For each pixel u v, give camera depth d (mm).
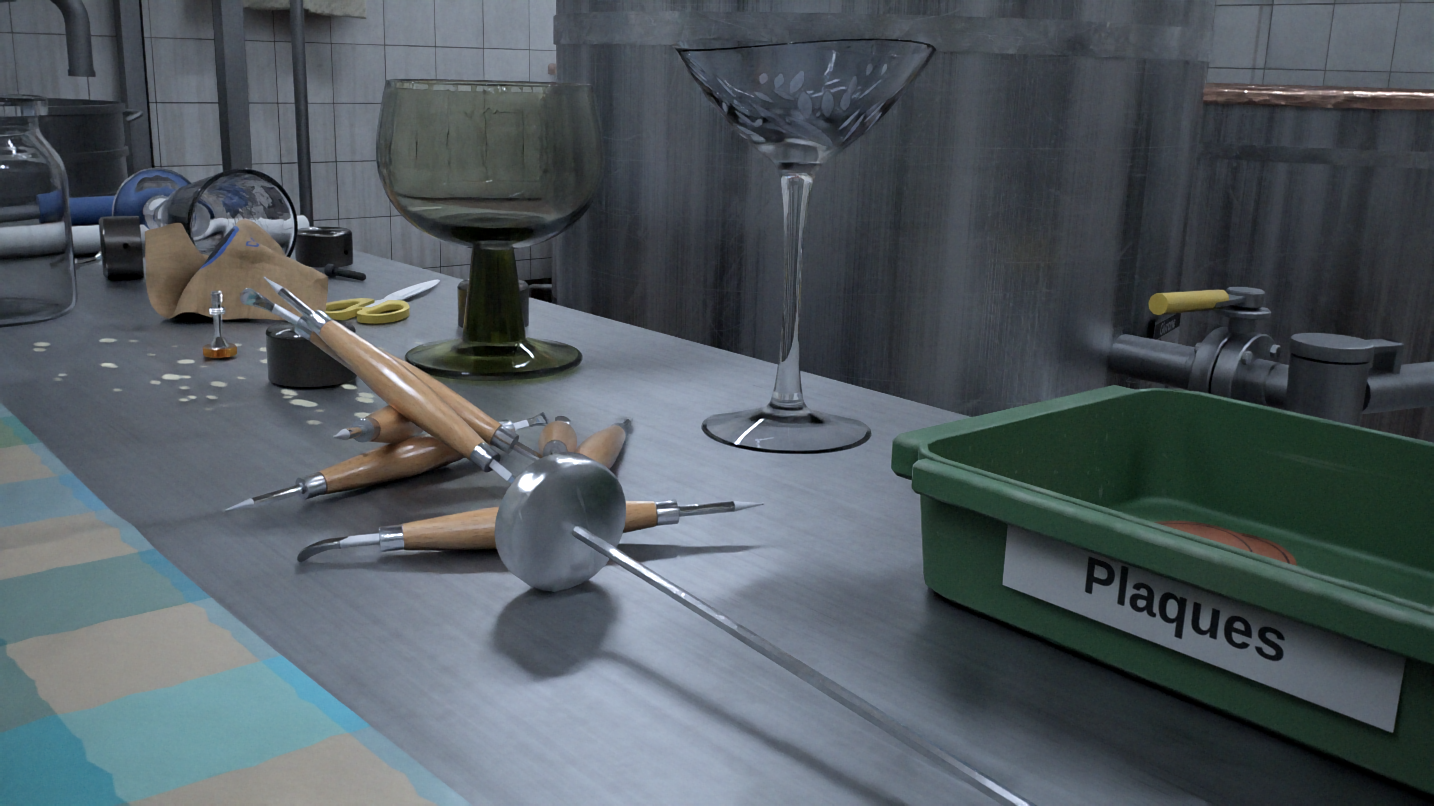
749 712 360
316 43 4528
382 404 666
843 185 1208
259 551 466
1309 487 489
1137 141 1268
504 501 423
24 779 316
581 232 1402
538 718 354
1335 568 467
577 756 335
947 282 1226
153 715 348
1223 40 4413
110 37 4108
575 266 1428
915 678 383
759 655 395
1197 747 348
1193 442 523
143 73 4126
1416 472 460
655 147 1281
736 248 1253
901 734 324
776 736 348
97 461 562
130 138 4144
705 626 414
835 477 568
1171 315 1408
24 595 421
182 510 505
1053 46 1188
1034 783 328
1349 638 324
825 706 365
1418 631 309
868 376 1248
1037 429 482
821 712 361
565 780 324
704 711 360
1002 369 1260
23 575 437
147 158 4187
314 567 453
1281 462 497
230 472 552
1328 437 483
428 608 422
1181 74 1300
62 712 348
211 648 388
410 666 382
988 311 1240
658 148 1279
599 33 1313
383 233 4836
